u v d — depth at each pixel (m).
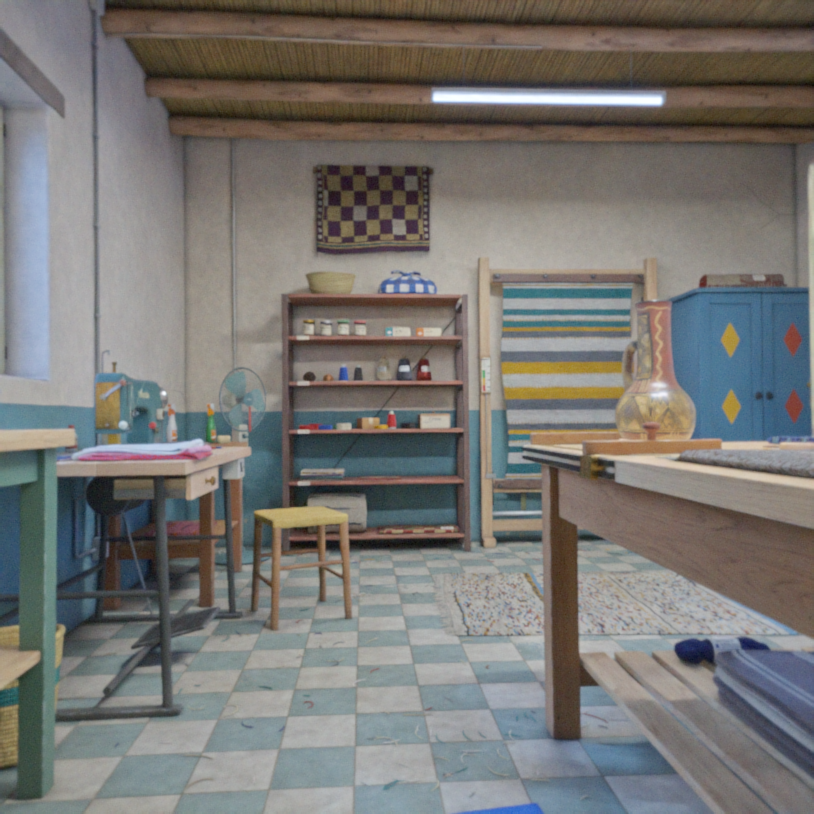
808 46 3.571
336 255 4.865
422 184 4.880
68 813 1.548
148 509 3.945
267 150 4.848
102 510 2.640
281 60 3.839
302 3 3.322
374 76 4.028
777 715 1.366
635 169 5.010
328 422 4.841
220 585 3.659
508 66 3.936
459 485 4.842
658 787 1.628
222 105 4.382
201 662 2.493
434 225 4.911
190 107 4.417
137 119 3.828
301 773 1.702
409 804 1.561
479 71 3.981
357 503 4.522
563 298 4.813
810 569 0.826
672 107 4.171
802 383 4.624
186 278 4.798
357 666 2.435
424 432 4.880
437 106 4.411
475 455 4.901
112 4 3.341
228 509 3.049
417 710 2.059
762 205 5.062
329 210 4.832
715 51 3.569
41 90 2.671
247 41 3.650
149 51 3.741
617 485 1.441
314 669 2.406
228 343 4.807
